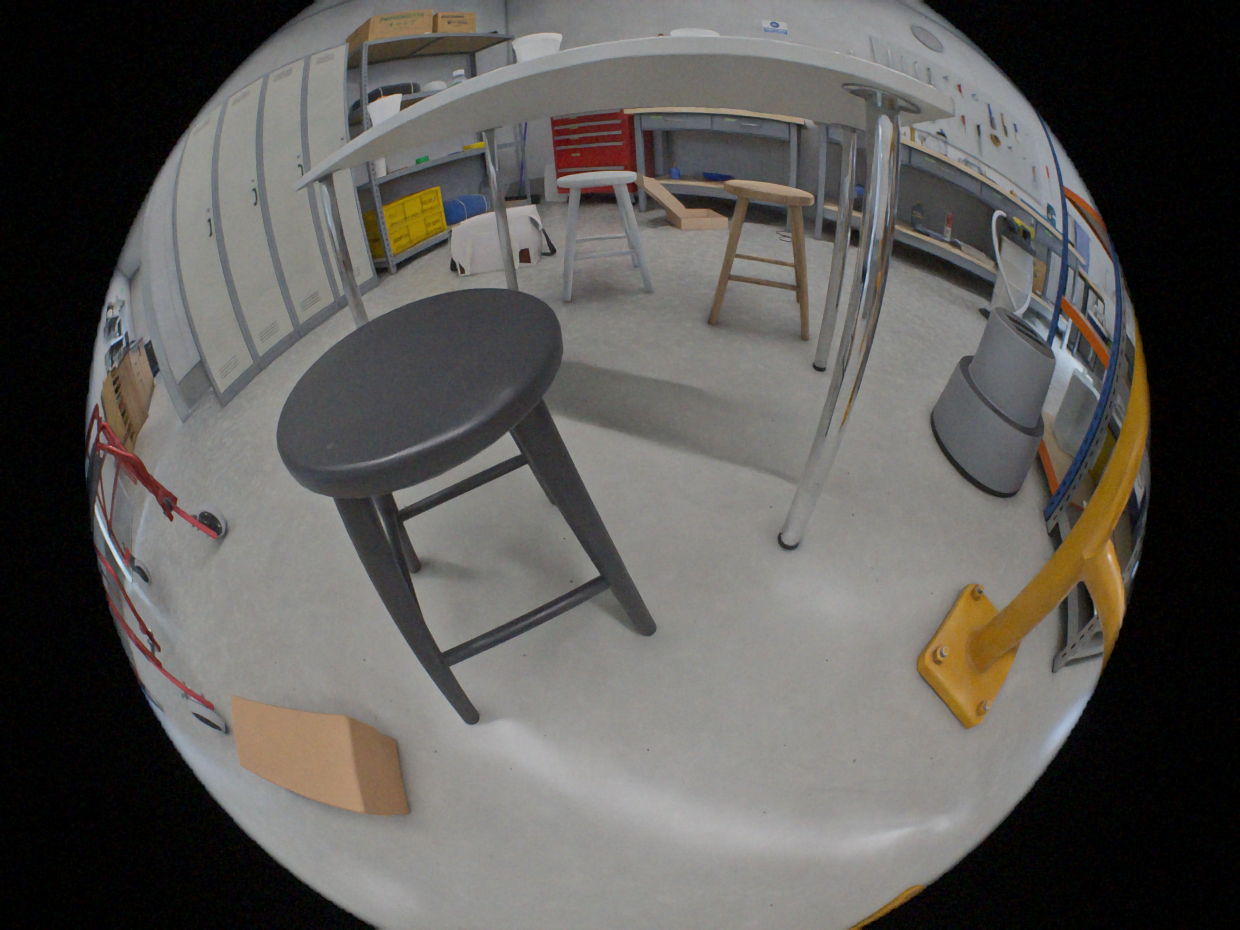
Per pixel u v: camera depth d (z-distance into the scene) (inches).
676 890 10.56
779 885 9.38
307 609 23.88
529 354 12.21
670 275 64.93
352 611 24.30
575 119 97.35
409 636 14.18
